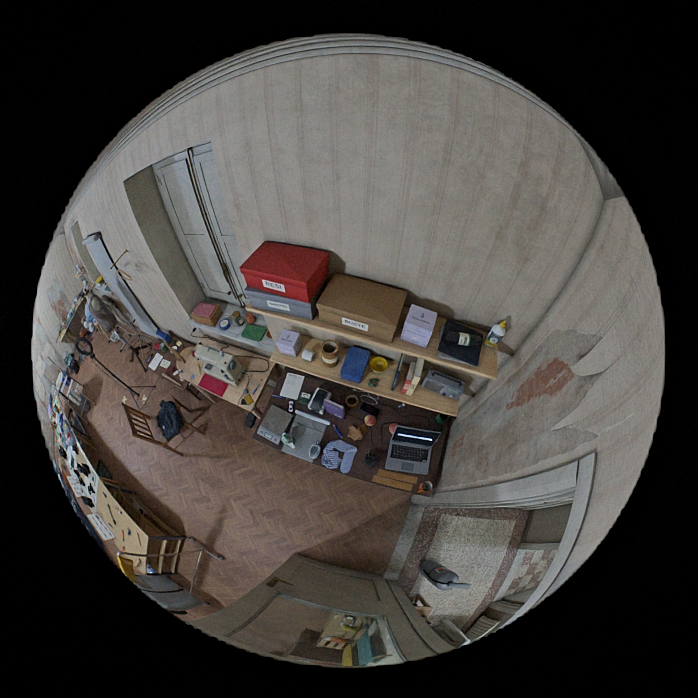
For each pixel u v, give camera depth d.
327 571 1.630
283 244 1.077
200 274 1.978
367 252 1.007
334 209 0.877
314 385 2.085
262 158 0.737
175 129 0.574
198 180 1.135
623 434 0.270
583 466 0.392
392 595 1.230
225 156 0.739
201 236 1.564
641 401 0.219
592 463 0.357
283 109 0.541
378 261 1.028
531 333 0.997
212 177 1.109
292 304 1.087
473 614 1.244
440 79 0.323
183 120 0.534
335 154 0.678
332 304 1.040
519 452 0.813
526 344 1.031
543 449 0.654
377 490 2.286
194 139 0.650
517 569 1.543
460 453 1.499
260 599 0.750
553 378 0.731
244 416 2.679
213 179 1.122
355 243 0.987
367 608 0.945
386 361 1.559
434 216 0.771
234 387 2.065
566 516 1.283
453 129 0.480
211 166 1.039
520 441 0.838
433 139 0.536
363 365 1.521
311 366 1.597
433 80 0.338
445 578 1.297
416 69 0.312
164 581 1.031
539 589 0.200
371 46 0.226
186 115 0.510
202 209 1.341
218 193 1.211
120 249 1.539
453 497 1.255
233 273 1.832
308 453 1.795
